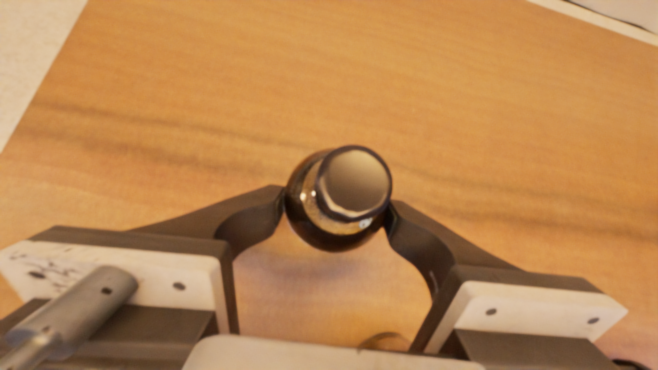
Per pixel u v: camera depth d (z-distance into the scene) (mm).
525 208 254
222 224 76
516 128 279
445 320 57
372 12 277
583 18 365
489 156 261
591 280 249
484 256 79
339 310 191
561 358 51
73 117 186
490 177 254
